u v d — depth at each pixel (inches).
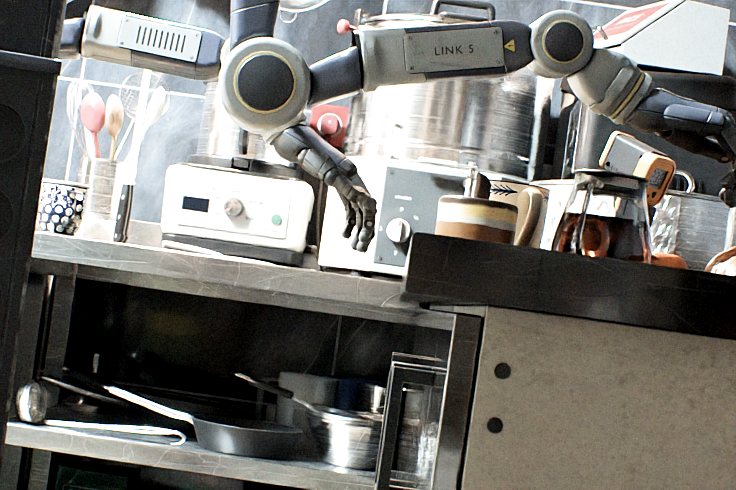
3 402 65.96
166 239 120.02
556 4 131.00
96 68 131.44
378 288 107.27
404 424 97.16
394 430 50.89
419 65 62.83
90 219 115.88
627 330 41.24
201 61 77.46
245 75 61.67
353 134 116.98
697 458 41.10
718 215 86.09
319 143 77.32
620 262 40.67
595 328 41.25
